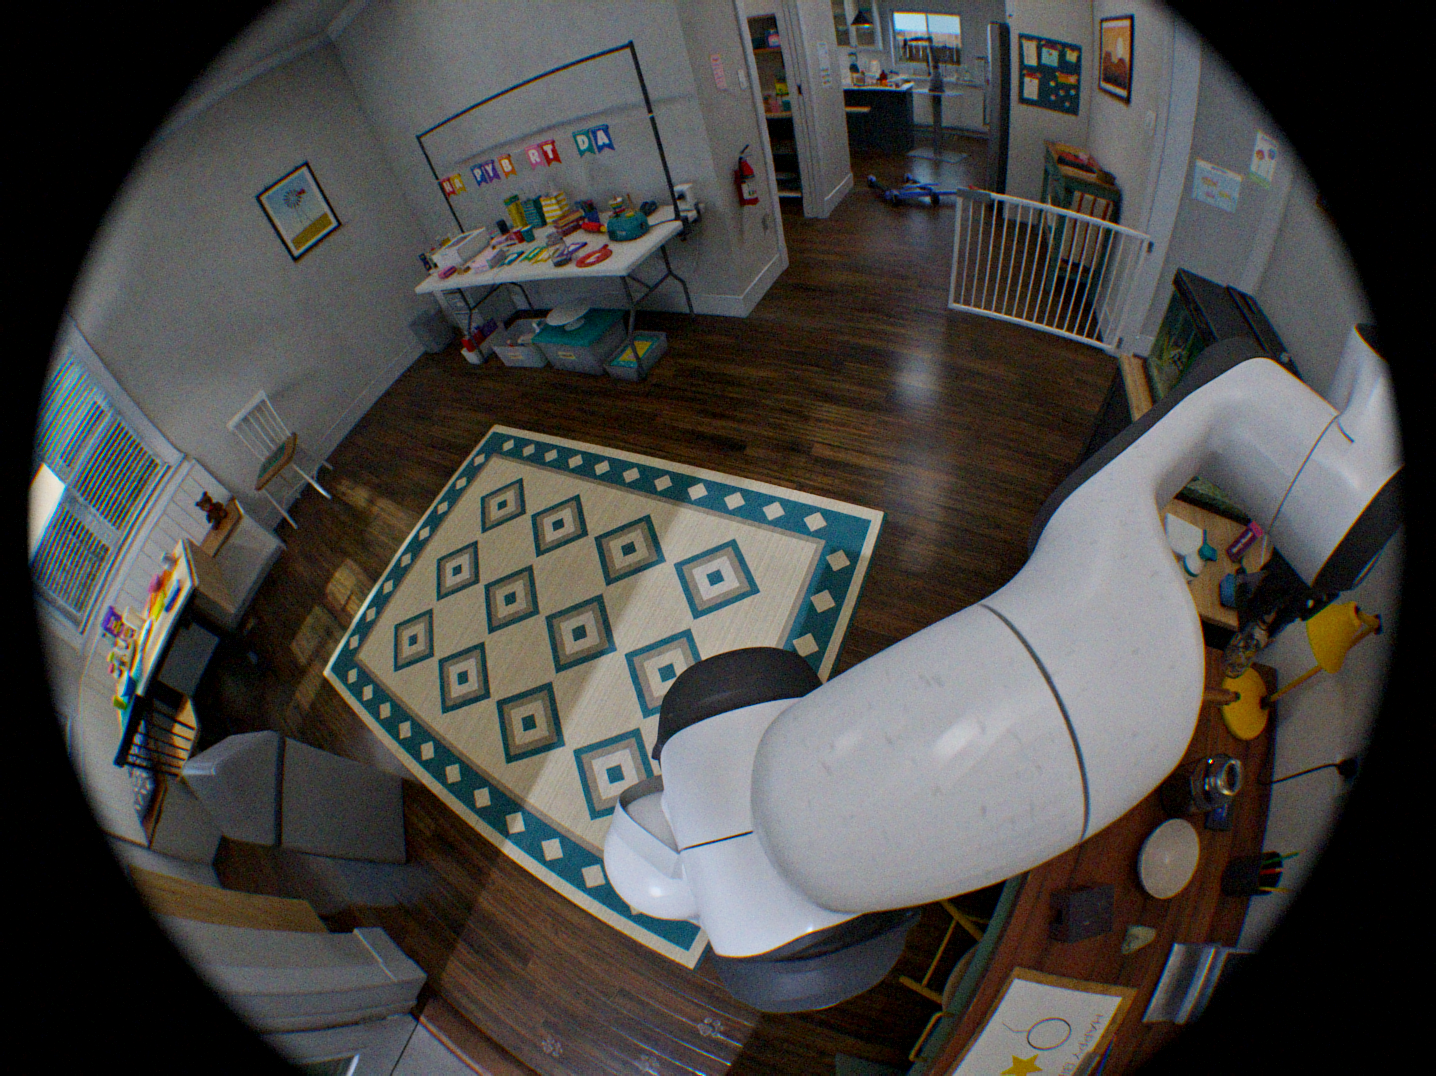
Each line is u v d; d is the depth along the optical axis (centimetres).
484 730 157.3
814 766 14.1
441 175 254.1
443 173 252.1
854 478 190.6
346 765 123.1
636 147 201.6
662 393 244.5
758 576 173.8
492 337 312.5
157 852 88.6
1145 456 17.5
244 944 53.1
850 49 489.9
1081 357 207.6
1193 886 36.8
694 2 134.4
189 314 163.6
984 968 44.2
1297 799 30.3
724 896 18.5
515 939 111.1
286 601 221.0
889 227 322.7
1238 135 74.7
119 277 102.0
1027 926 45.0
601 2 130.8
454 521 222.7
